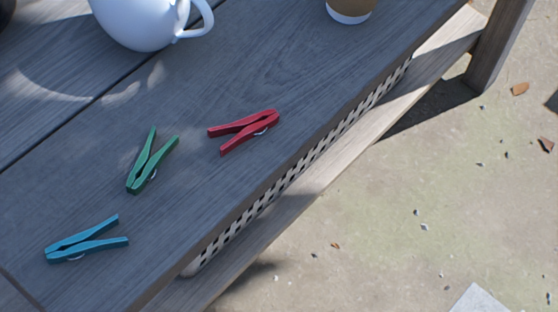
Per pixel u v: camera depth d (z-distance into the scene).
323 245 1.273
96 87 0.721
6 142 0.686
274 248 1.264
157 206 0.668
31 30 0.746
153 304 1.078
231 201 0.676
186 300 1.084
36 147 0.686
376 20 0.786
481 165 1.368
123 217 0.661
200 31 0.672
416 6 0.799
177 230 0.659
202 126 0.710
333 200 1.314
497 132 1.406
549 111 1.438
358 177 1.339
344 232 1.287
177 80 0.732
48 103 0.708
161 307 1.077
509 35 1.302
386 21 0.786
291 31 0.770
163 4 0.670
